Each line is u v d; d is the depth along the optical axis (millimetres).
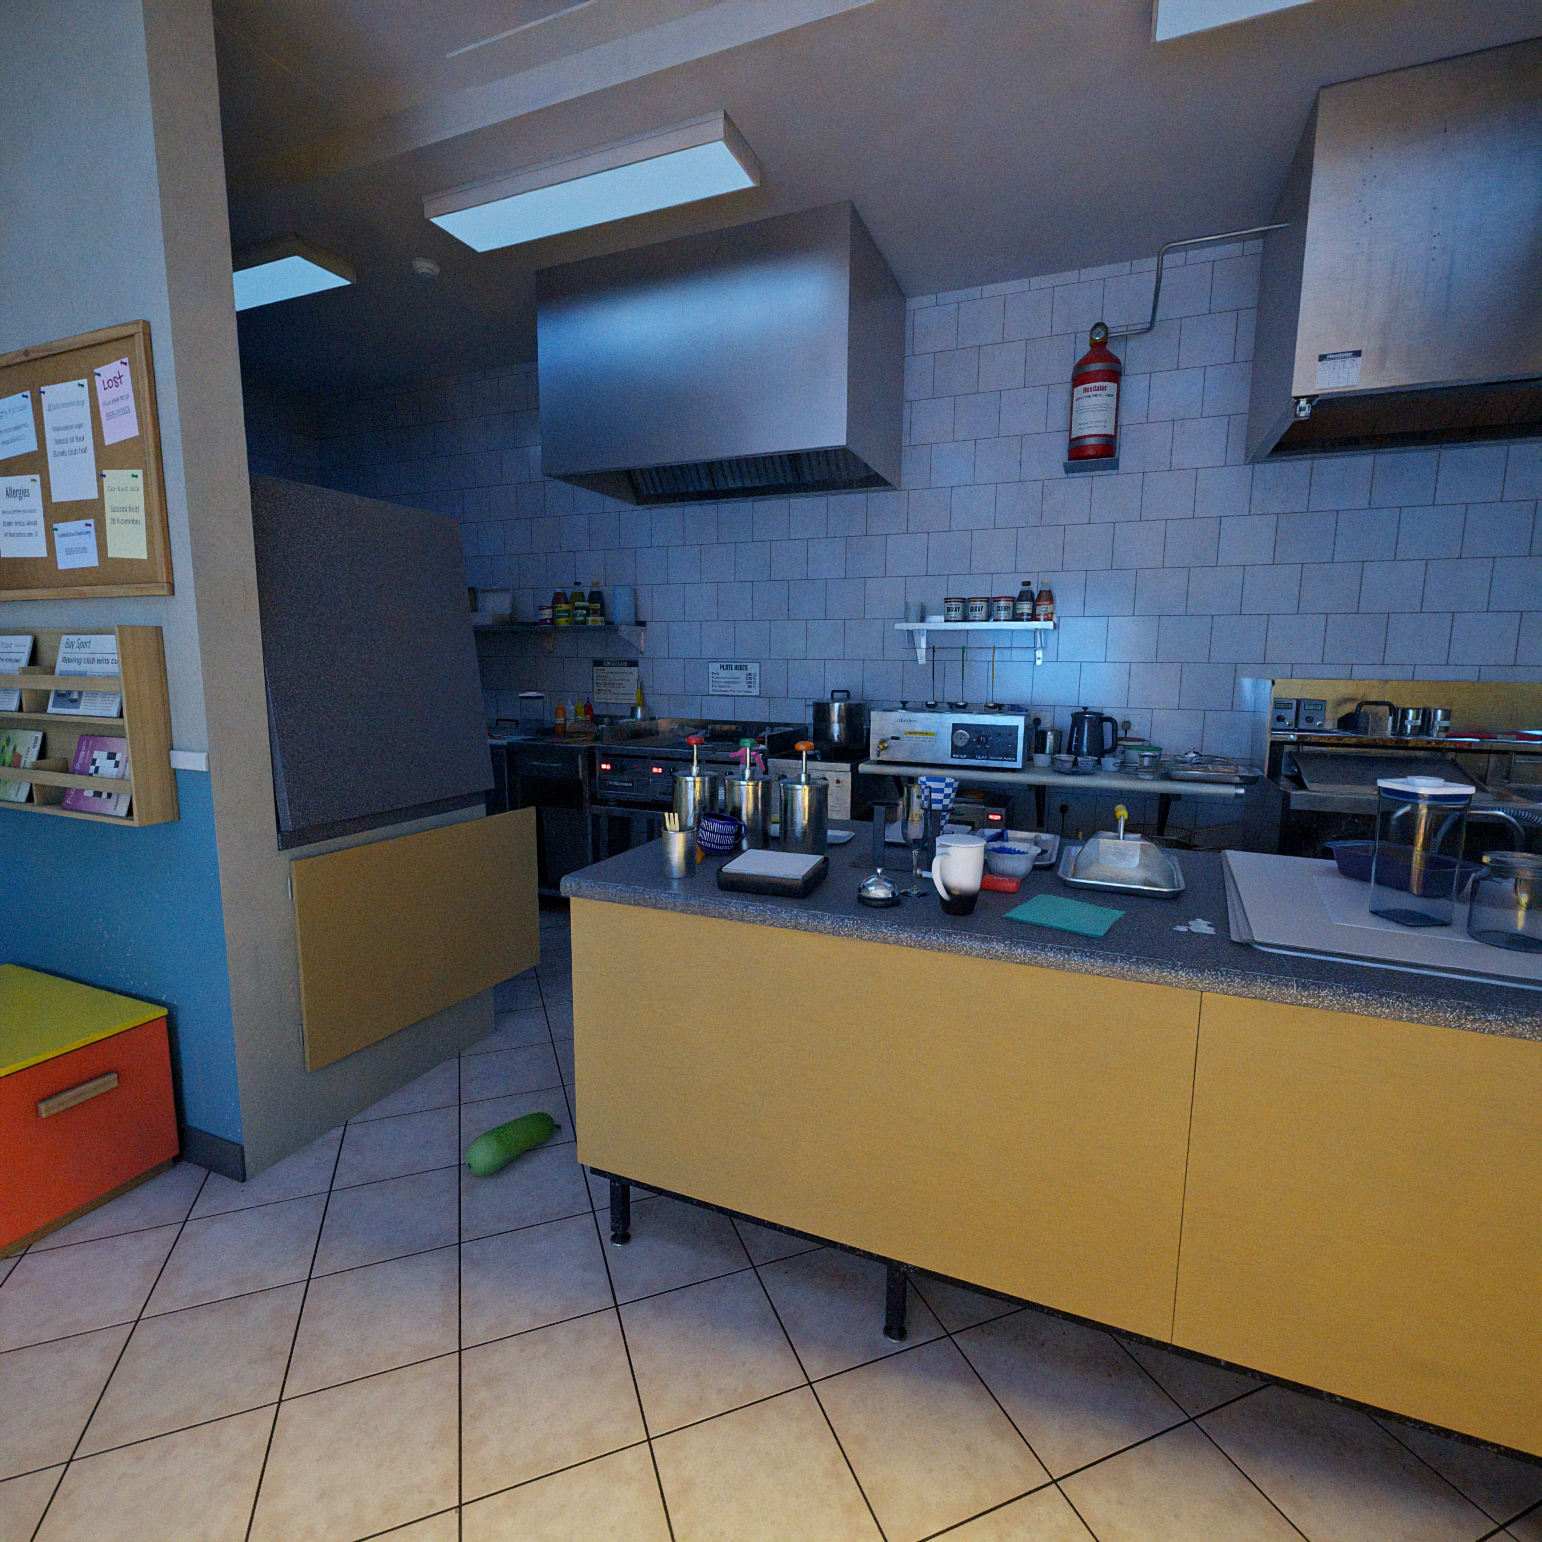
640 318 3287
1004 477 3634
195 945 1992
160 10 1694
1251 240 3168
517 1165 2101
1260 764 3151
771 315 3070
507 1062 2632
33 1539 1209
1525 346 2208
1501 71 2158
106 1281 1704
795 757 3532
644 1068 1670
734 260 3100
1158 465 3389
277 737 2010
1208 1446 1364
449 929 2534
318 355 4469
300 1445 1354
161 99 1706
